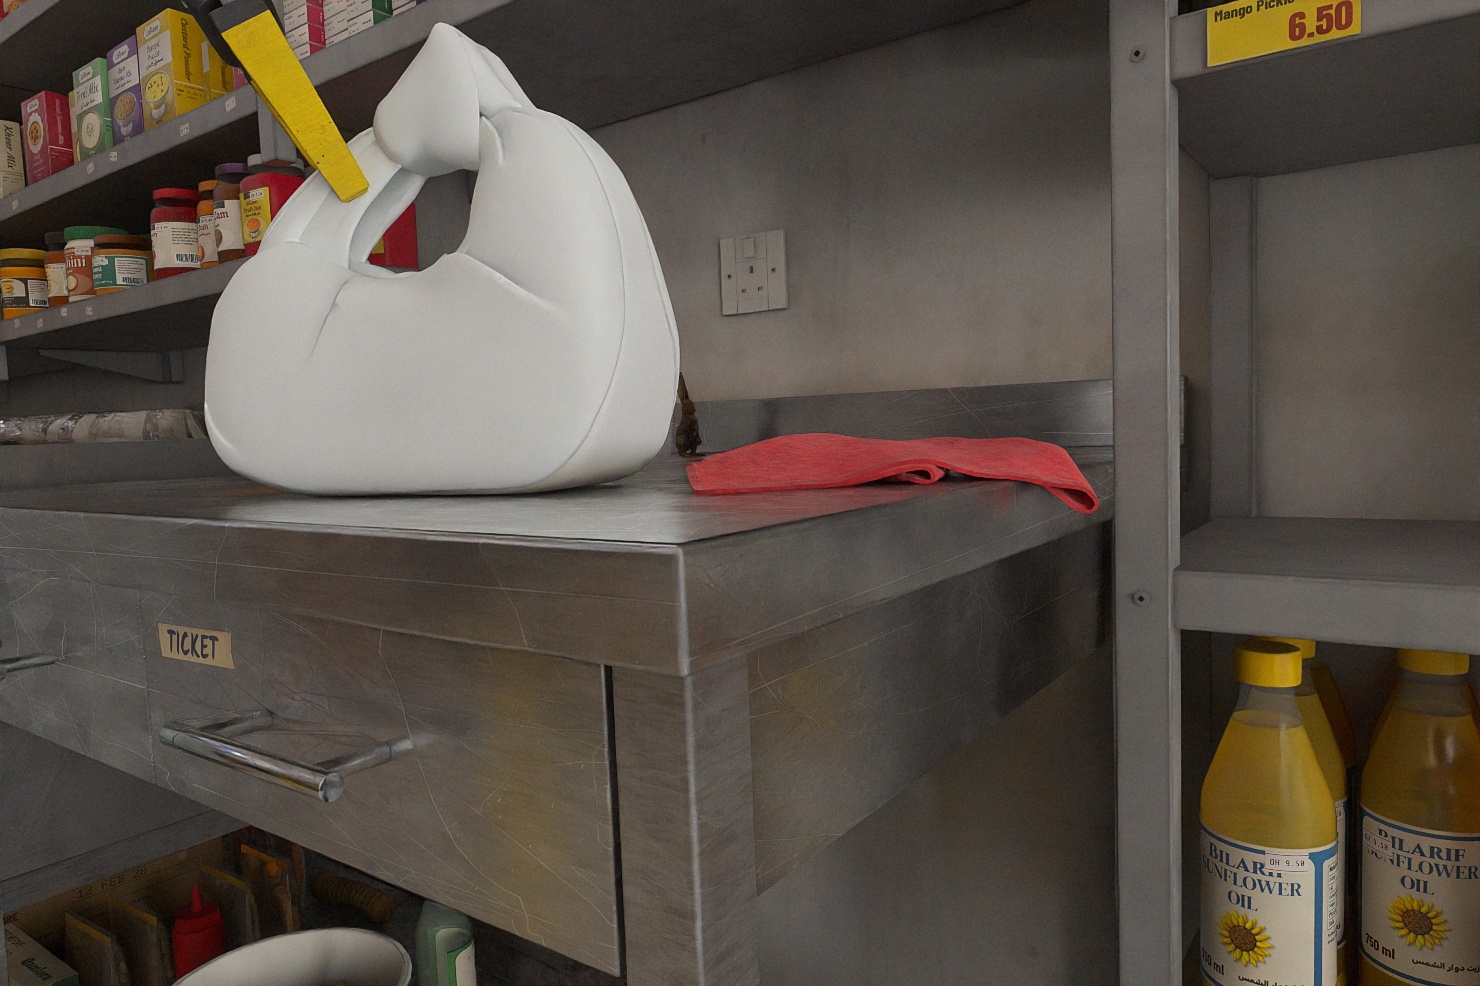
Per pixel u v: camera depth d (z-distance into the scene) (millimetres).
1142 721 577
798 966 1141
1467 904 565
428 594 355
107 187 1393
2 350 1660
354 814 453
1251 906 561
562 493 532
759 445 534
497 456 515
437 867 418
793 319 1071
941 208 959
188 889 1533
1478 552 580
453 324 526
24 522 585
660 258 1175
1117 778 589
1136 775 582
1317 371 783
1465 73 549
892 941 1063
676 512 391
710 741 324
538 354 502
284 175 1135
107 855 982
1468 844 562
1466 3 464
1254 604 539
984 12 903
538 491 524
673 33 924
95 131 1359
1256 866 558
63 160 1472
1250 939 563
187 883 1532
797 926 1137
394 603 368
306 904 1540
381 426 546
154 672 567
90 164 1358
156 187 1404
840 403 1019
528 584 322
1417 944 577
